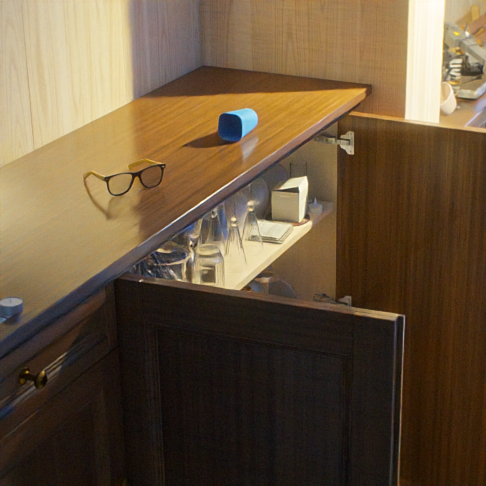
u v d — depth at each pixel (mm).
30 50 2799
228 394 2346
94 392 2323
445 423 3448
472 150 3119
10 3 2707
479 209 3168
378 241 3340
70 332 2232
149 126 3001
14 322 2039
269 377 2297
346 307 2192
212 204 2572
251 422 2350
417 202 3243
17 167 2745
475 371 3344
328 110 3093
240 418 2356
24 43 2775
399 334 2171
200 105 3154
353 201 3332
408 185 3238
